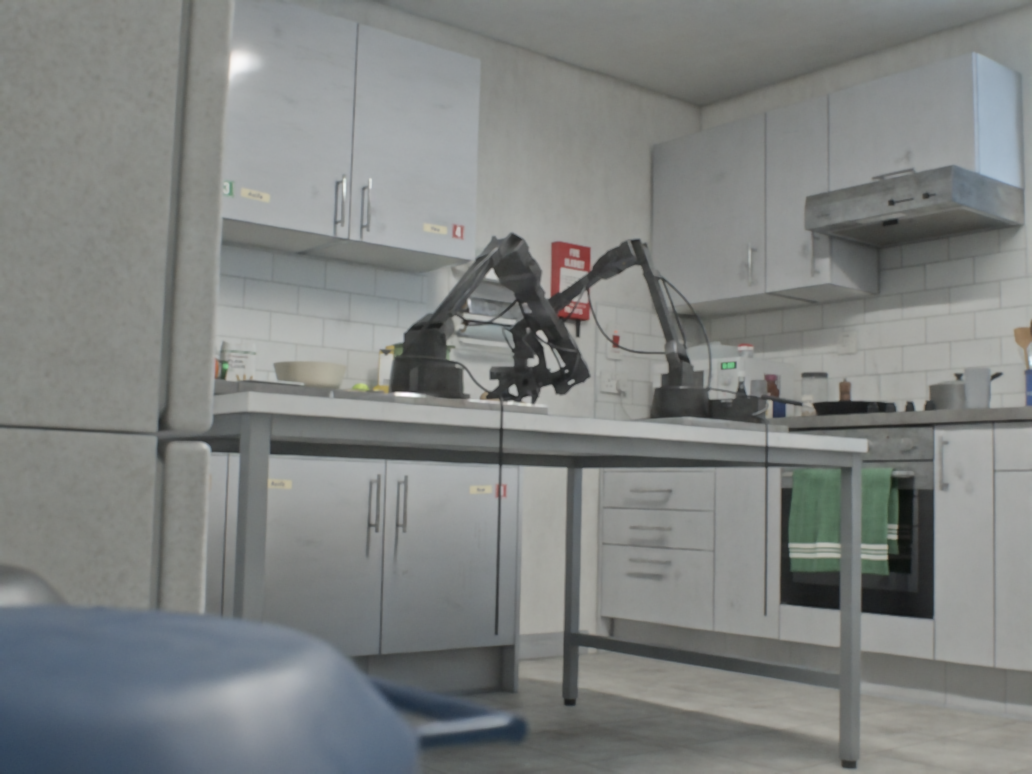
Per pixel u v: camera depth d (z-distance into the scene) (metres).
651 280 2.738
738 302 4.802
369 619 3.429
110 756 0.278
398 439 2.022
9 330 1.146
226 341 3.832
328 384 3.669
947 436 3.596
